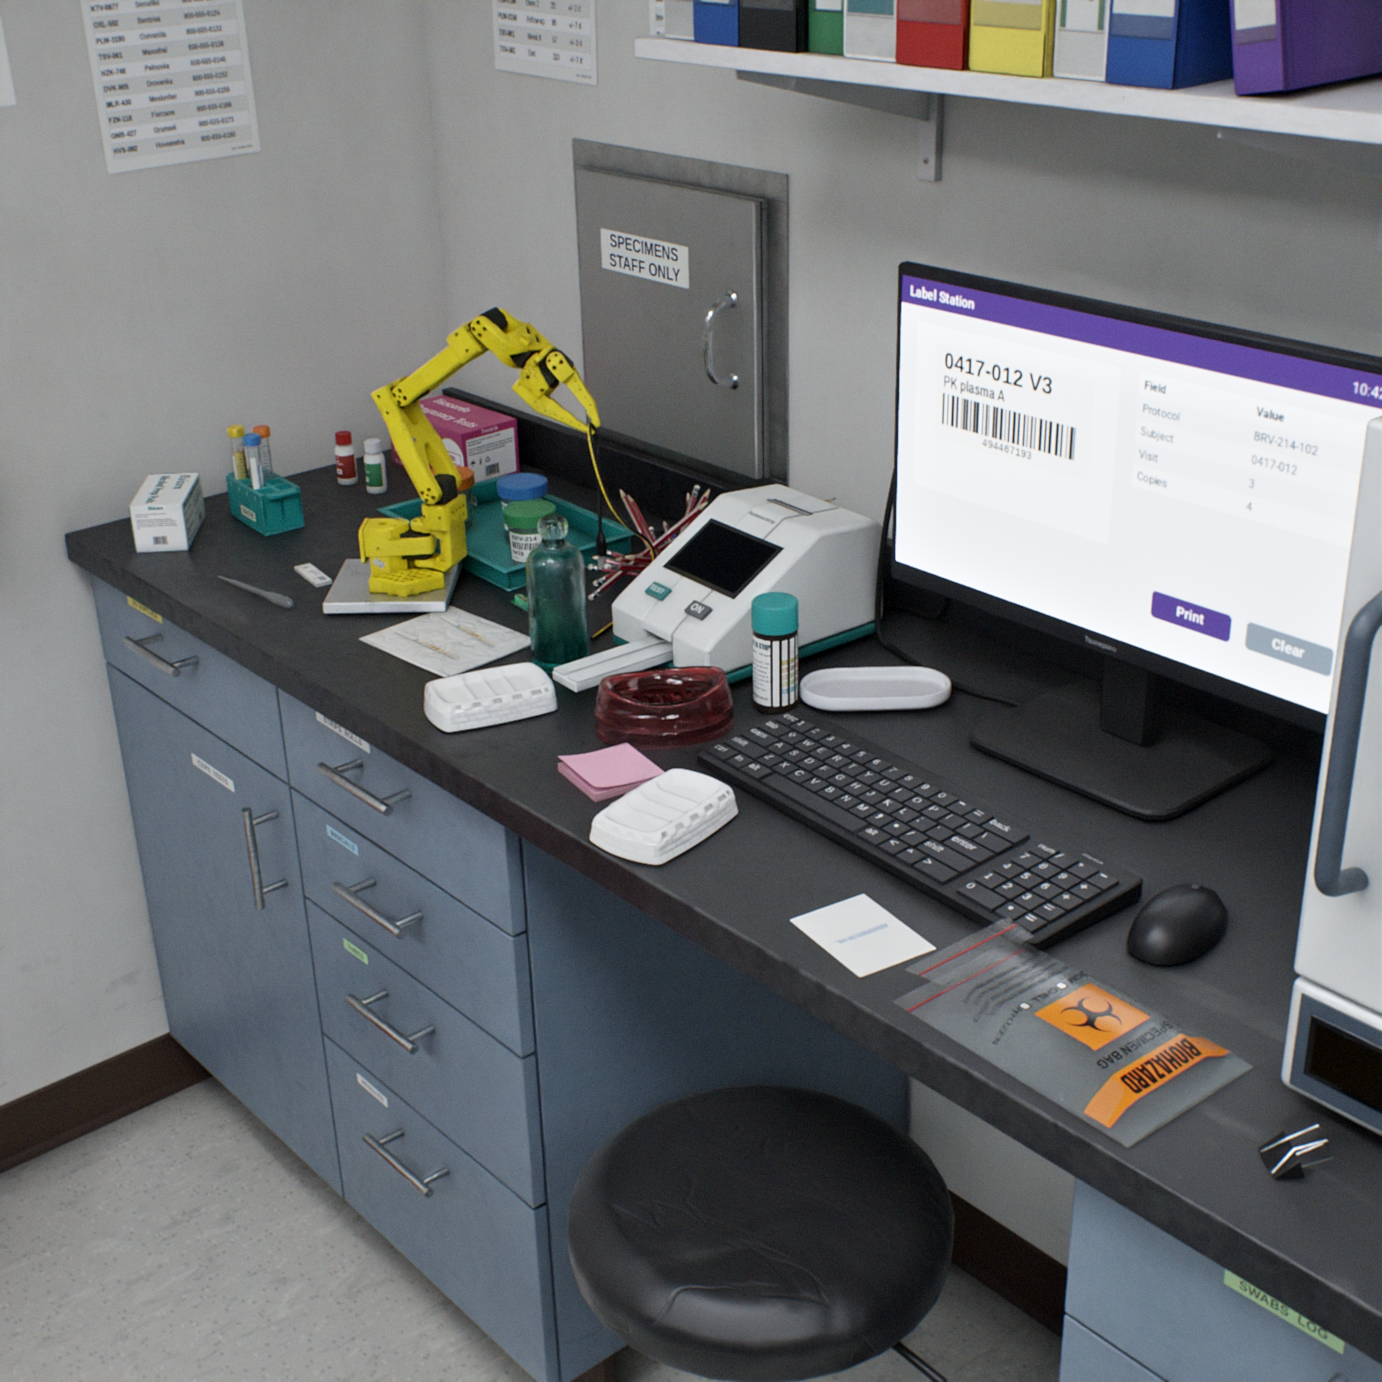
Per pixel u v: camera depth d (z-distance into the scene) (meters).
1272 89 1.324
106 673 2.569
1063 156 1.828
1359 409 1.462
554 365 2.030
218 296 2.505
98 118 2.325
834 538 1.979
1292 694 1.590
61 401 2.407
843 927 1.541
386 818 2.031
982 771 1.785
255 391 2.585
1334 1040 1.263
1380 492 1.117
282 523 2.431
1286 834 1.663
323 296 2.608
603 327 2.431
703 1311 1.569
